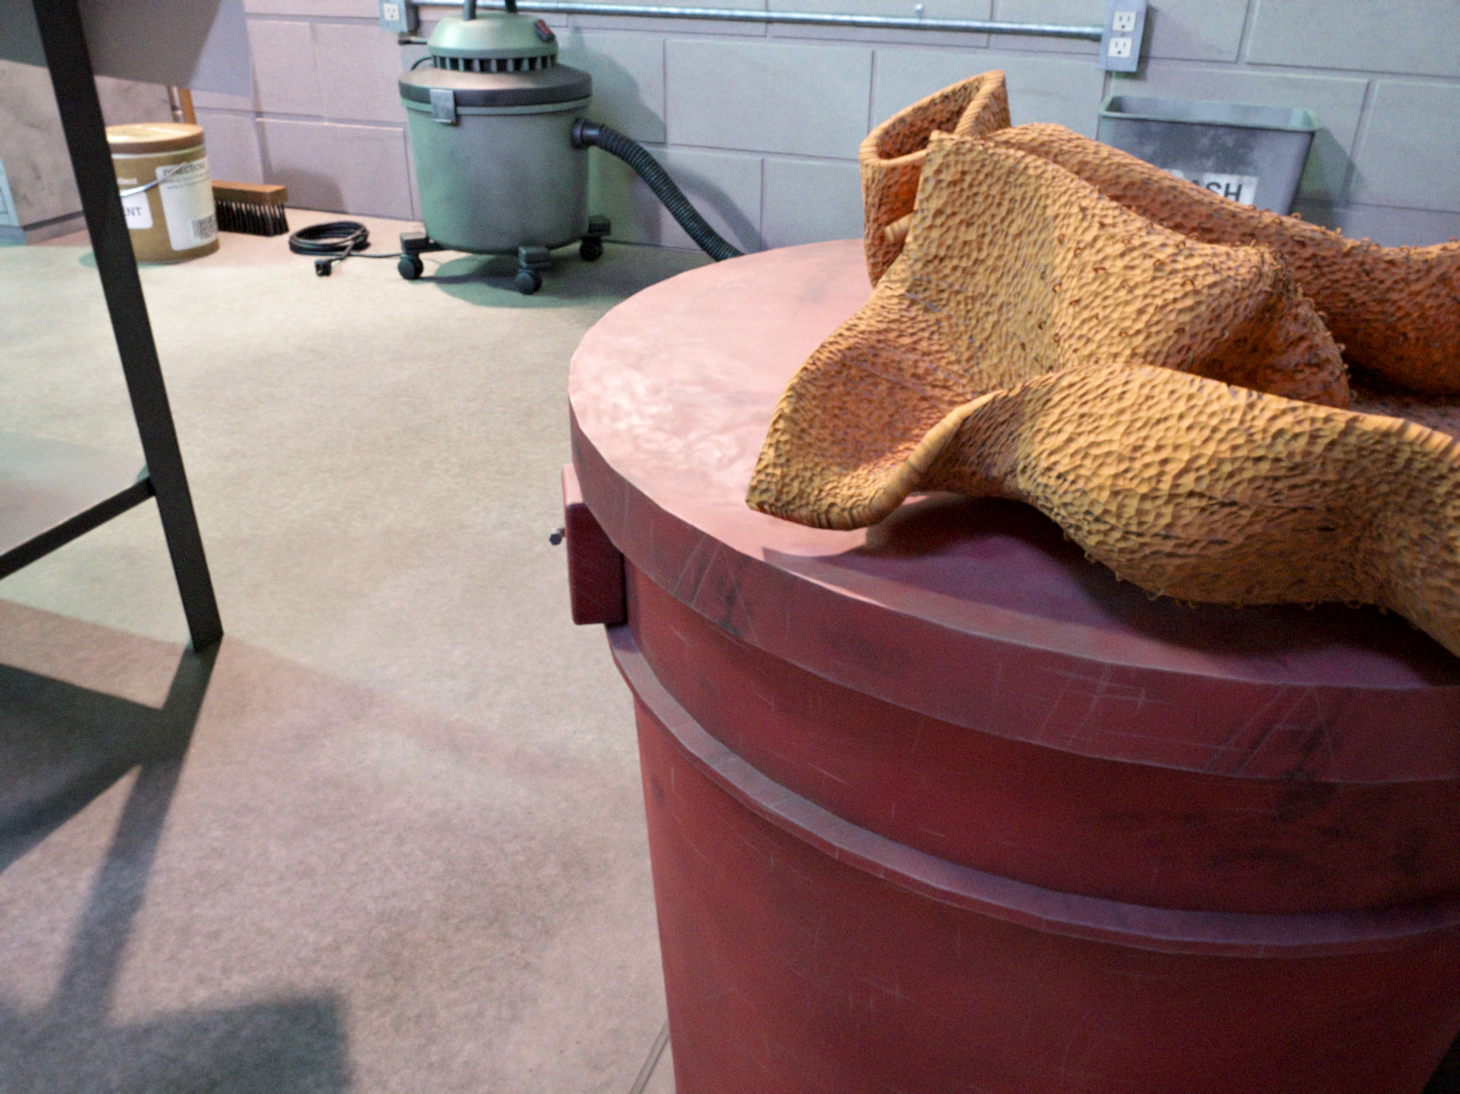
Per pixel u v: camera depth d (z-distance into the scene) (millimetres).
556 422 1547
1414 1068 298
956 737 234
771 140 2173
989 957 261
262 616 1113
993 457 216
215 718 971
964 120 271
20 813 864
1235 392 187
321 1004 719
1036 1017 266
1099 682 203
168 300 2005
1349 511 180
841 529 228
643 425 290
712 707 282
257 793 890
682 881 342
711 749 284
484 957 754
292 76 2468
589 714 986
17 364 1716
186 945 757
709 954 341
